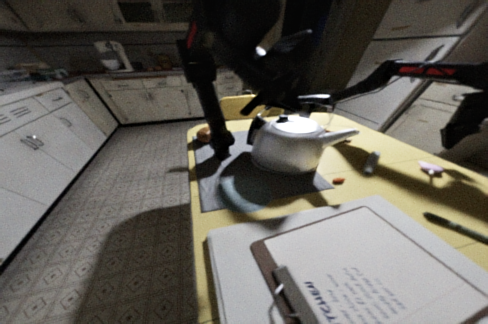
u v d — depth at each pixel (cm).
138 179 149.5
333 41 259.8
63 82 149.8
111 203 126.6
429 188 46.0
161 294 78.9
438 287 25.6
